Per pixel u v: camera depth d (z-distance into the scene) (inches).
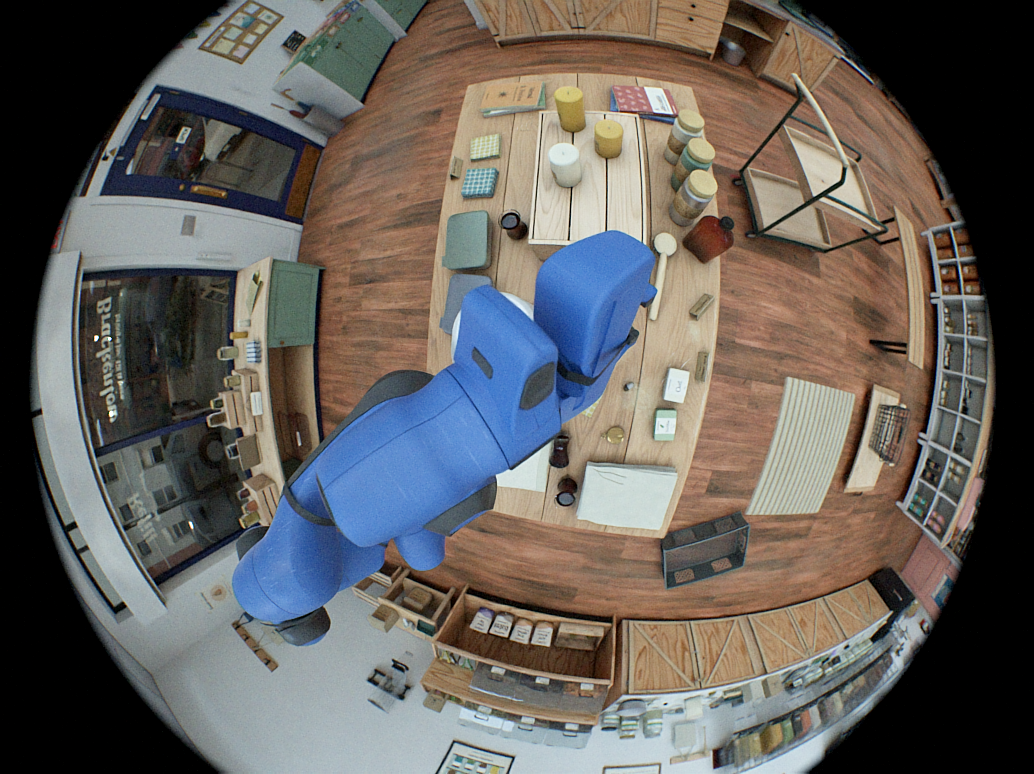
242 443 59.86
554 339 7.62
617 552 63.96
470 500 8.08
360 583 80.43
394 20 34.72
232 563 53.11
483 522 72.79
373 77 54.56
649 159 22.20
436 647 56.16
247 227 52.61
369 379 74.64
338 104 53.17
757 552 52.39
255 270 54.30
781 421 46.75
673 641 53.16
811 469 44.67
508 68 45.98
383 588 89.74
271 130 41.42
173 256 30.11
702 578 52.21
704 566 55.79
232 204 43.31
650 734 28.53
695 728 25.63
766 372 46.84
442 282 31.36
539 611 72.23
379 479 5.74
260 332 56.28
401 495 5.86
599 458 30.11
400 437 6.07
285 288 60.10
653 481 27.31
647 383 27.36
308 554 8.24
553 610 72.67
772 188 32.82
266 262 52.10
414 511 6.13
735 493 52.95
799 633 33.66
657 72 35.44
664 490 27.11
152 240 20.75
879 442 28.31
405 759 22.40
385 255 66.63
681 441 27.26
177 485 92.06
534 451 7.72
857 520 37.67
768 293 43.50
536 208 21.65
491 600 75.84
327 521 9.71
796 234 33.54
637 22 22.52
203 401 140.39
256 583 6.66
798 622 38.30
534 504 33.27
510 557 72.91
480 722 40.61
